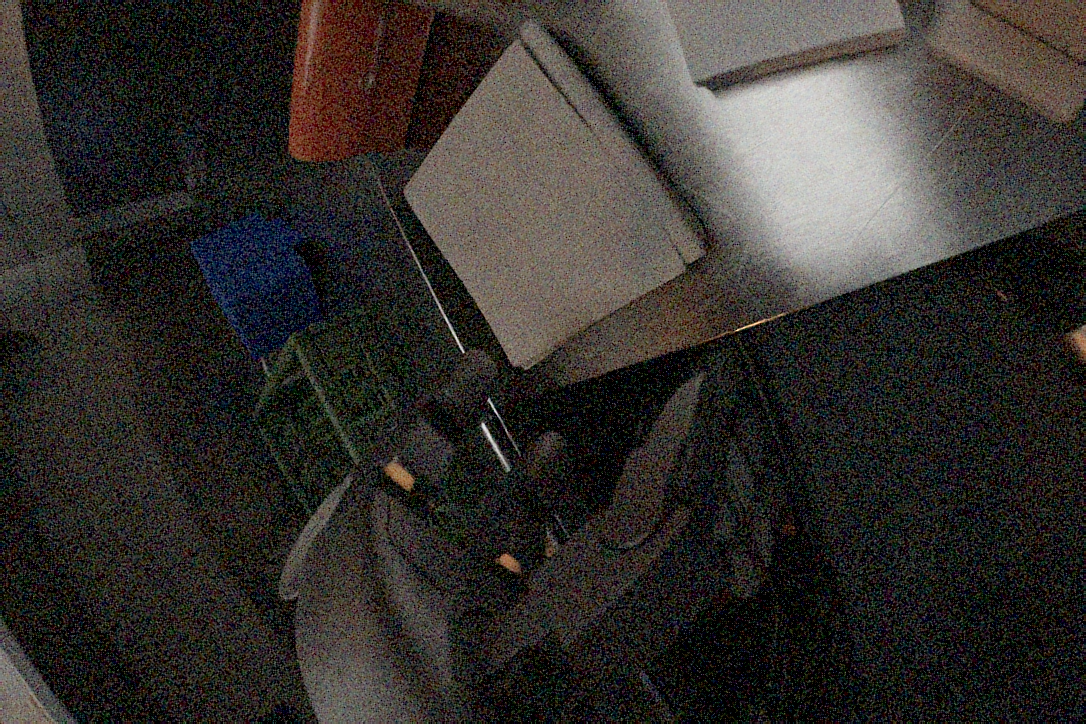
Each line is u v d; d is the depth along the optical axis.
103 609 0.450
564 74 0.183
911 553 0.977
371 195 0.347
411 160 0.300
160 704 0.450
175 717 0.461
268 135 0.436
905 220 0.141
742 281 0.198
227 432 0.723
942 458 0.850
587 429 1.344
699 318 0.220
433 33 0.238
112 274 0.599
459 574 0.104
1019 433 0.696
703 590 0.079
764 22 0.122
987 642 0.857
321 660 0.066
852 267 0.163
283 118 0.398
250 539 0.694
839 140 0.145
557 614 0.074
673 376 1.006
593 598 0.072
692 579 0.077
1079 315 0.203
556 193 0.217
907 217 0.140
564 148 0.203
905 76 0.117
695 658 1.181
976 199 0.119
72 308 0.538
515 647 0.072
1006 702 0.826
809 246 0.172
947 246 0.133
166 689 0.475
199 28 0.370
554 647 0.073
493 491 0.421
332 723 0.057
